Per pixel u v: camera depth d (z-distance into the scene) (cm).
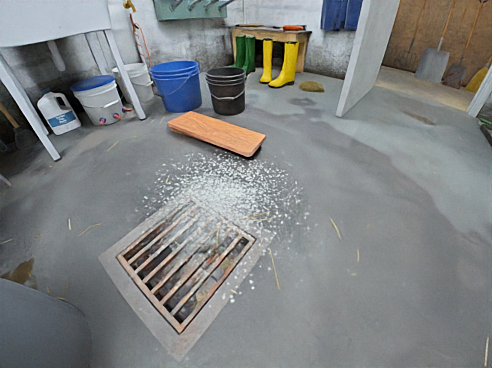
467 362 27.9
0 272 36.2
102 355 28.1
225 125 92.4
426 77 227.0
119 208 58.8
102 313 34.6
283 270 47.0
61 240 46.8
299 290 43.2
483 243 50.6
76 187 64.1
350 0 140.8
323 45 183.7
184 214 59.2
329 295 42.2
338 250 51.6
